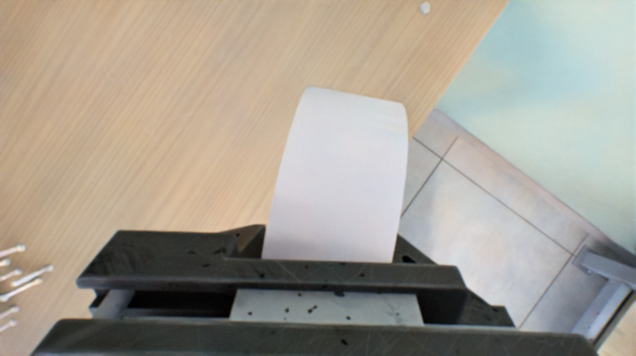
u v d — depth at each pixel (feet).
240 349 0.199
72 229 1.050
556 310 4.021
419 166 3.791
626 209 2.842
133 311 0.261
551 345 0.207
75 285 1.063
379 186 0.355
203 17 1.031
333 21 1.057
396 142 0.381
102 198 1.050
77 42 1.013
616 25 1.396
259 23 1.043
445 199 3.838
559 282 3.999
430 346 0.204
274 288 0.246
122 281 0.244
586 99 1.916
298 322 0.224
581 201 3.293
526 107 2.386
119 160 1.045
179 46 1.033
